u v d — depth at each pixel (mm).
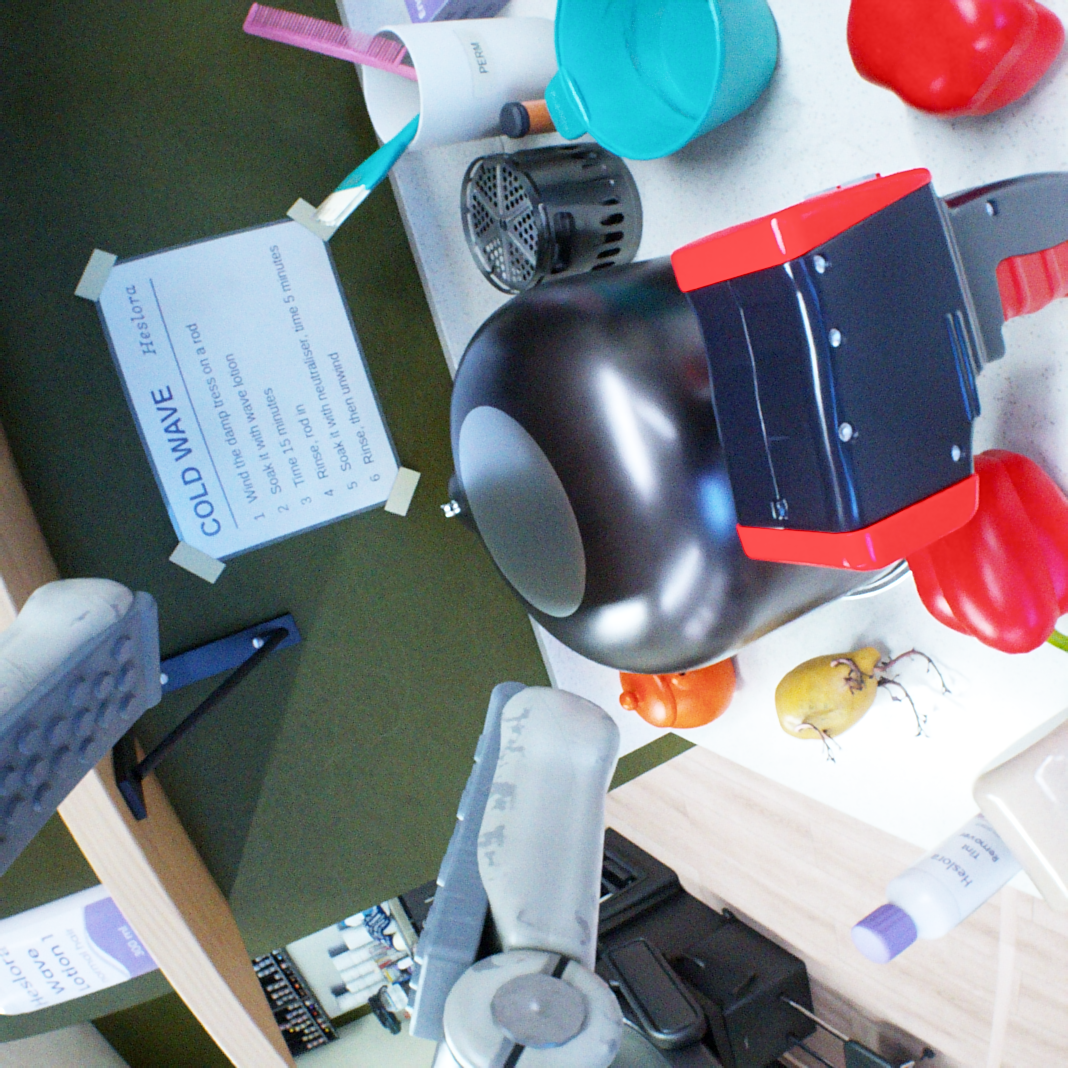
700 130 378
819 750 584
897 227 216
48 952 428
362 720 645
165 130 522
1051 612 317
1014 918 1676
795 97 382
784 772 632
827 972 2492
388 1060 4227
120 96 502
